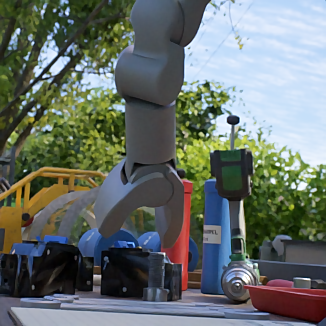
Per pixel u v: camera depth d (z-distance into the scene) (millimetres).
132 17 1090
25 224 3002
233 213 1355
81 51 13410
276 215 9327
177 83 1089
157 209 1217
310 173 8863
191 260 1682
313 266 1584
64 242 1145
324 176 8690
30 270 1067
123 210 1136
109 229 1153
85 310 890
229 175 1310
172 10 1061
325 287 1437
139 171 1129
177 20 1066
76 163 12158
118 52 12571
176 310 916
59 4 11742
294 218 8980
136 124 1104
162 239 1181
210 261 1482
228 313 925
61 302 893
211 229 1492
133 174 1137
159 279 1084
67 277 1133
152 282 1086
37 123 15070
